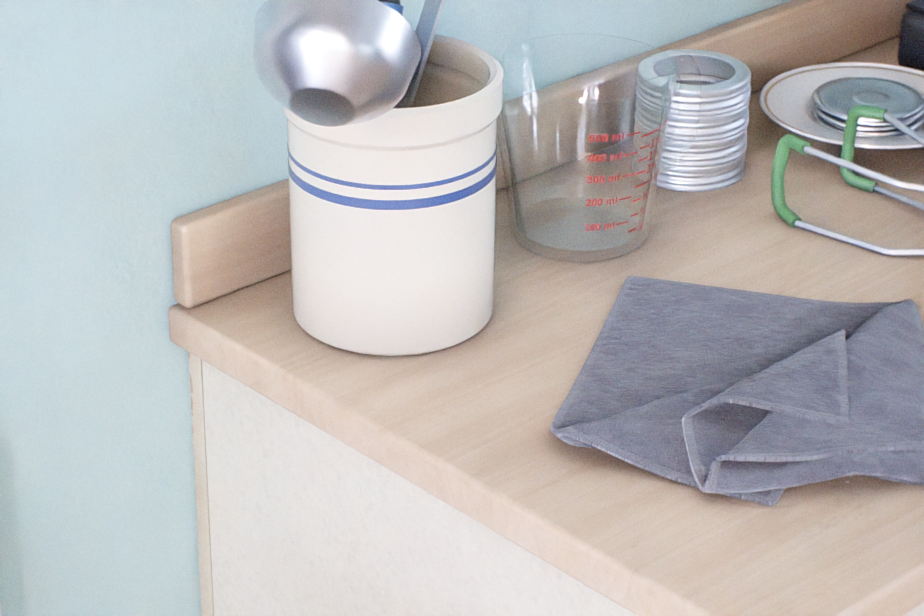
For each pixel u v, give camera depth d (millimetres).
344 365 1324
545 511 1191
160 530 1452
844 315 1377
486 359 1332
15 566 1380
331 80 1141
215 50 1348
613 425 1236
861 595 1127
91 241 1334
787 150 1480
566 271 1431
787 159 1486
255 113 1386
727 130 1522
